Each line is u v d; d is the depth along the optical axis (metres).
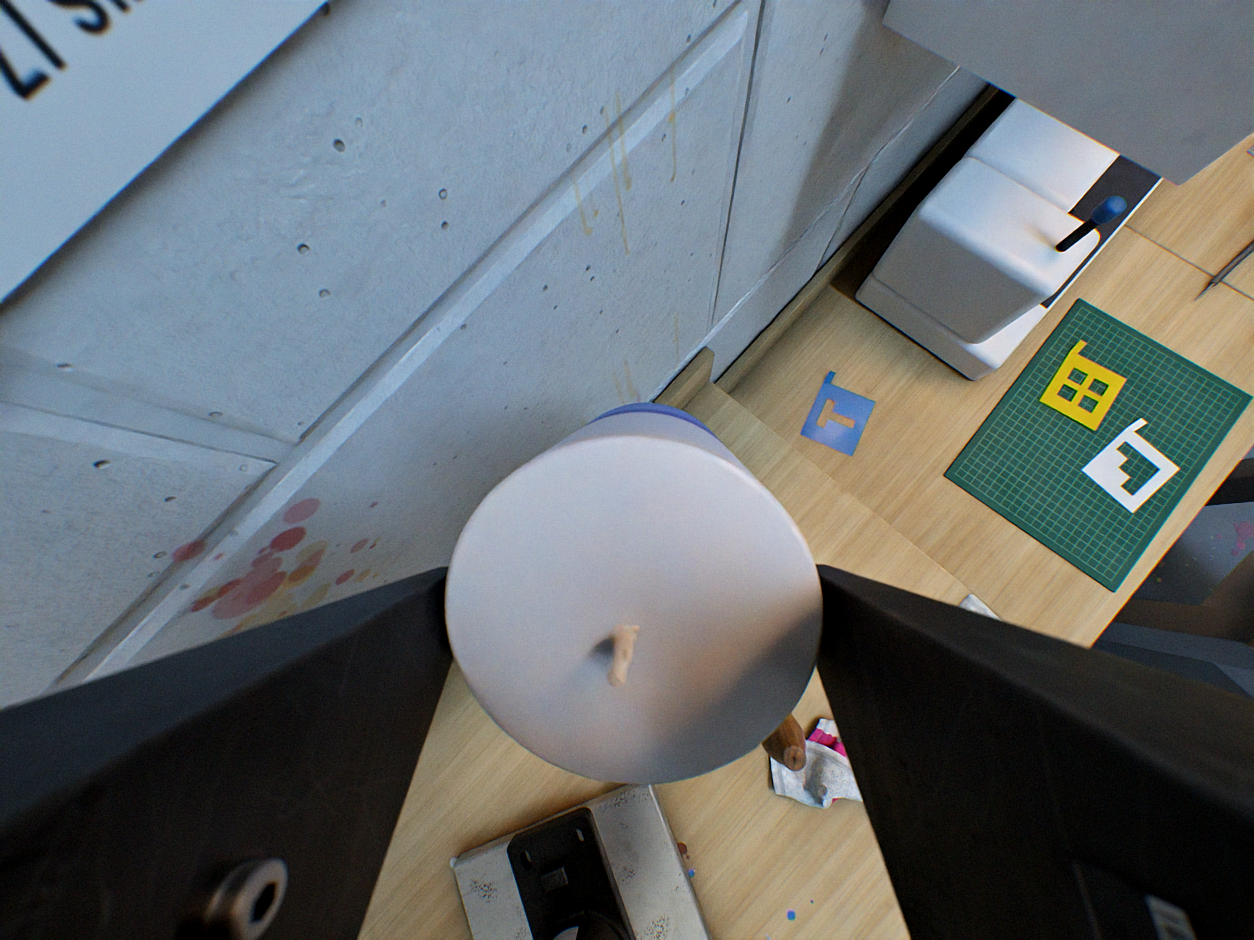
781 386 0.585
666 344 0.316
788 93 0.206
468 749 0.401
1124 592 0.503
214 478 0.117
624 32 0.119
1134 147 0.195
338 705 0.055
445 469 0.204
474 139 0.108
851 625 0.074
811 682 0.383
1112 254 0.573
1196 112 0.175
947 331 0.528
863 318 0.591
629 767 0.089
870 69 0.259
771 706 0.084
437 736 0.406
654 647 0.082
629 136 0.150
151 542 0.116
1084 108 0.197
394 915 0.383
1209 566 1.154
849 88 0.254
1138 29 0.170
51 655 0.117
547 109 0.117
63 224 0.066
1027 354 0.561
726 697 0.083
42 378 0.081
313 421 0.129
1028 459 0.537
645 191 0.175
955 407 0.558
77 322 0.077
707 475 0.076
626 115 0.142
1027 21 0.189
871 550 0.397
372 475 0.167
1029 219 0.422
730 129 0.191
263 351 0.104
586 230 0.164
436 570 0.092
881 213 0.550
